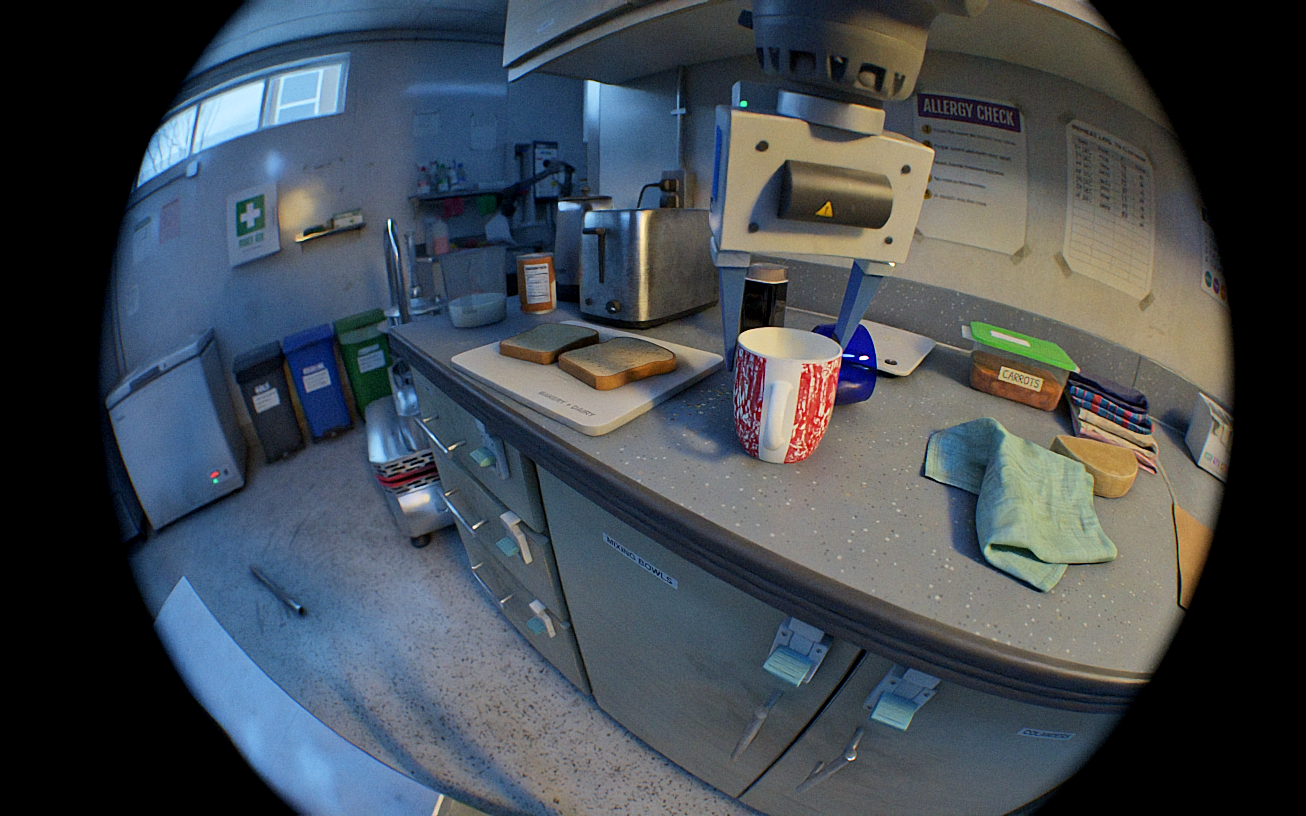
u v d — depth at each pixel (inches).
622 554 15.70
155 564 22.27
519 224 114.64
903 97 6.59
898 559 8.83
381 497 61.04
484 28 81.81
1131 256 13.03
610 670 22.50
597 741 29.41
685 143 34.27
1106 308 15.84
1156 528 6.14
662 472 12.67
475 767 24.14
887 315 27.19
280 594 34.95
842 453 13.44
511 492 21.63
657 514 11.33
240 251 54.06
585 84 42.11
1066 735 4.02
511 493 21.69
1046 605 6.12
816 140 7.86
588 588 19.26
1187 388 10.11
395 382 52.75
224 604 28.34
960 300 23.18
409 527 50.55
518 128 108.10
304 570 41.86
